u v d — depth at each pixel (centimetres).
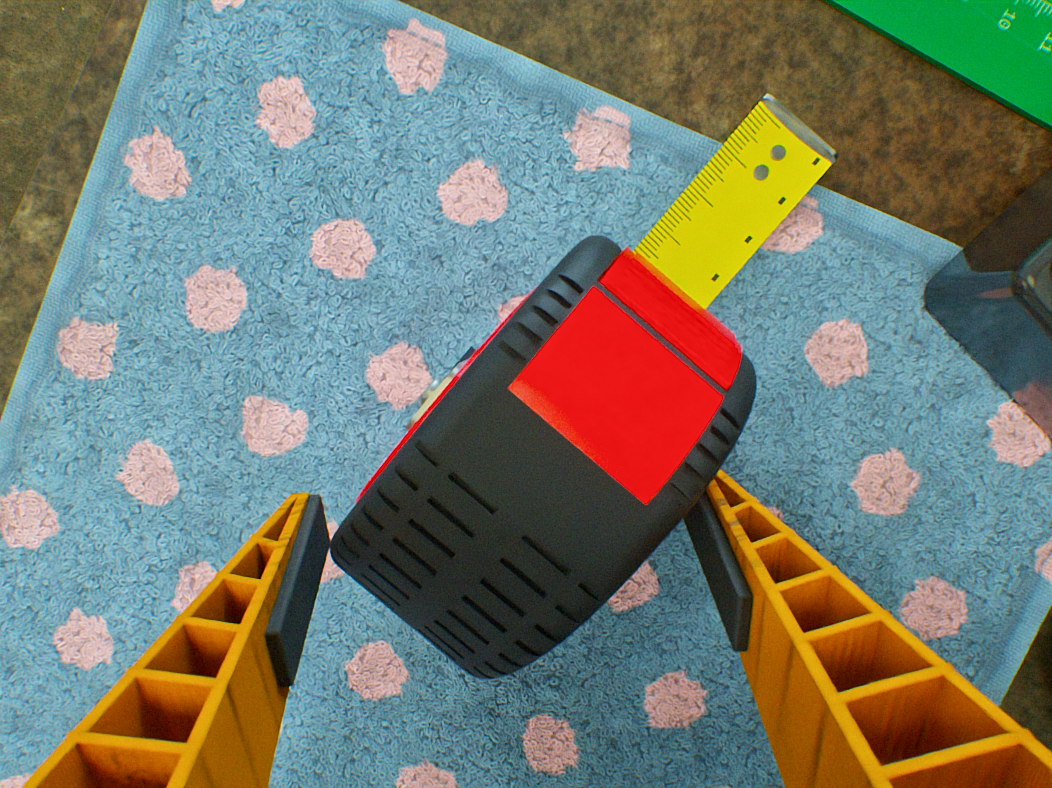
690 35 16.8
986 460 17.0
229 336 17.3
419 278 17.0
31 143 107.1
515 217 16.8
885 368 16.9
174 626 10.1
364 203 16.9
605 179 16.7
